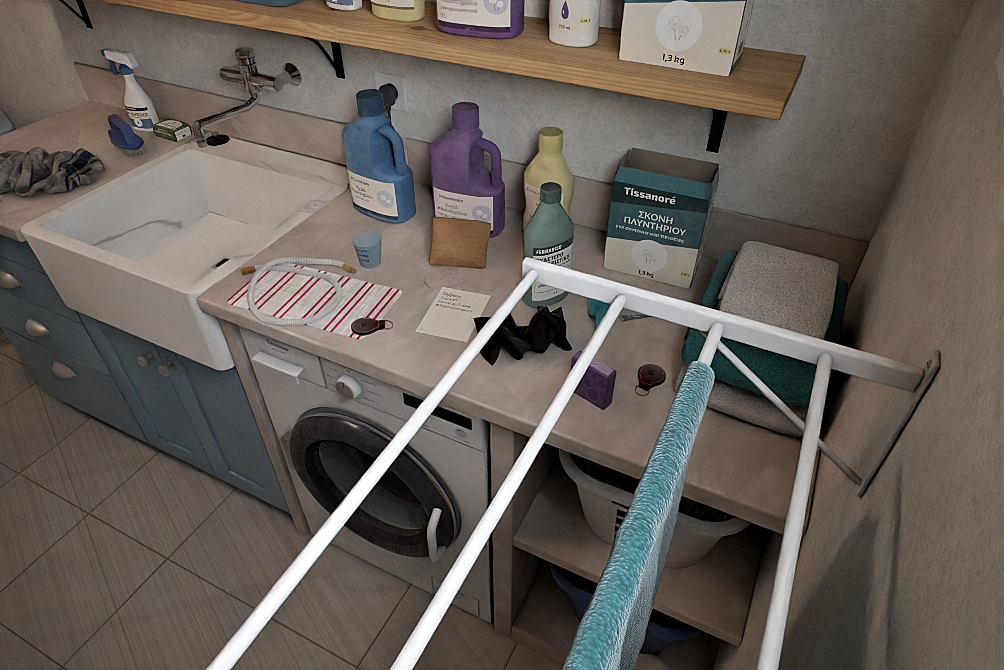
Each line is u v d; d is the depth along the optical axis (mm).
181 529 1946
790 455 1025
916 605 442
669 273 1346
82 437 2214
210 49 1762
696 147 1315
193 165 1883
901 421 607
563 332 1214
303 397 1448
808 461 512
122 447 2181
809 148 1219
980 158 654
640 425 1072
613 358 1193
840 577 666
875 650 493
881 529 579
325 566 1855
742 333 635
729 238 1386
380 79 1555
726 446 1038
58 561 1868
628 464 1025
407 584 1814
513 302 668
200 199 1938
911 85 1088
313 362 1333
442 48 1182
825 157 1215
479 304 1313
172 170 1826
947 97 947
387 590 1801
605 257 1391
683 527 1135
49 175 1683
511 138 1499
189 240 1859
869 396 811
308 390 1419
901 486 562
